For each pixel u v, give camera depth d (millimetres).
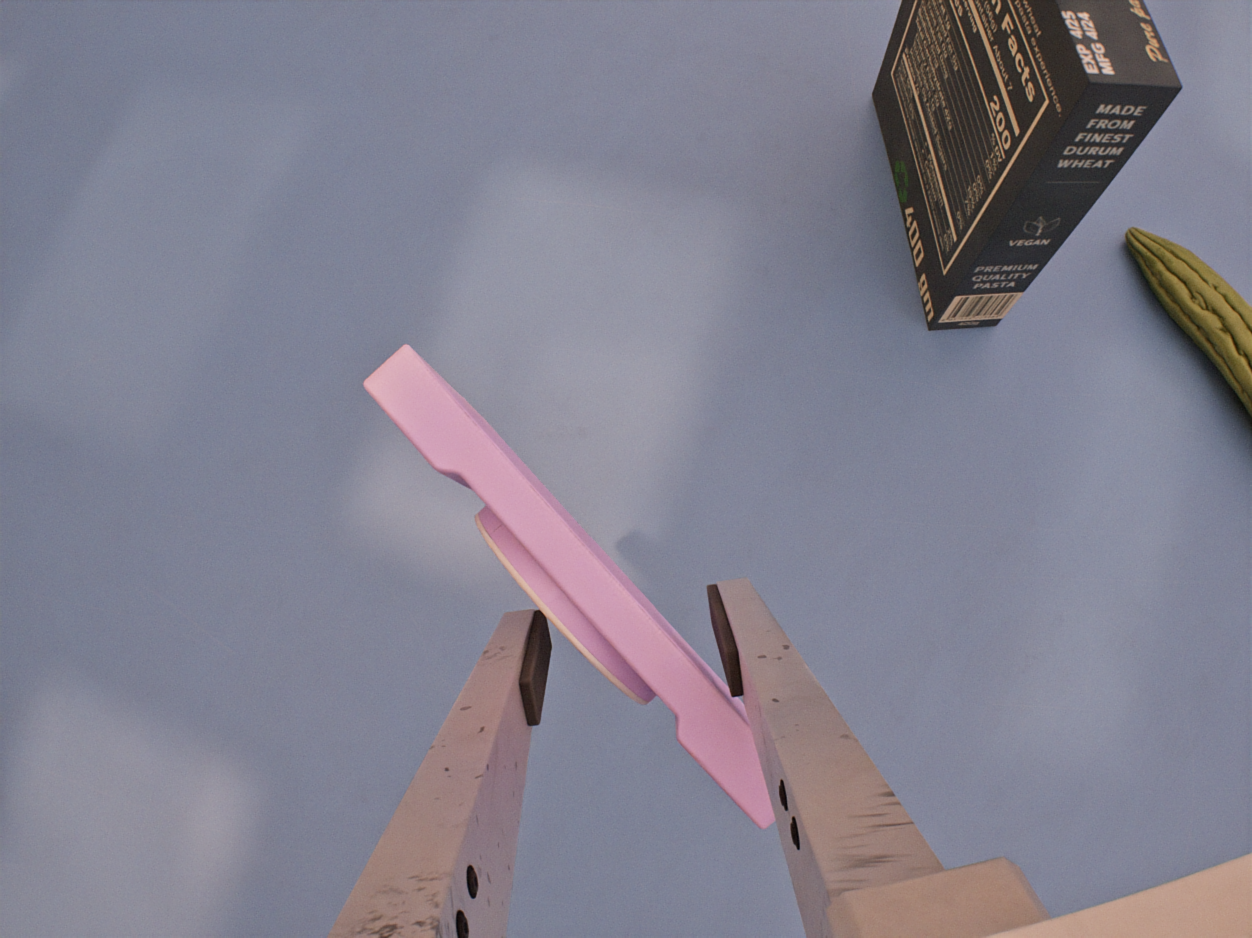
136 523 406
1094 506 398
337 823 371
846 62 462
